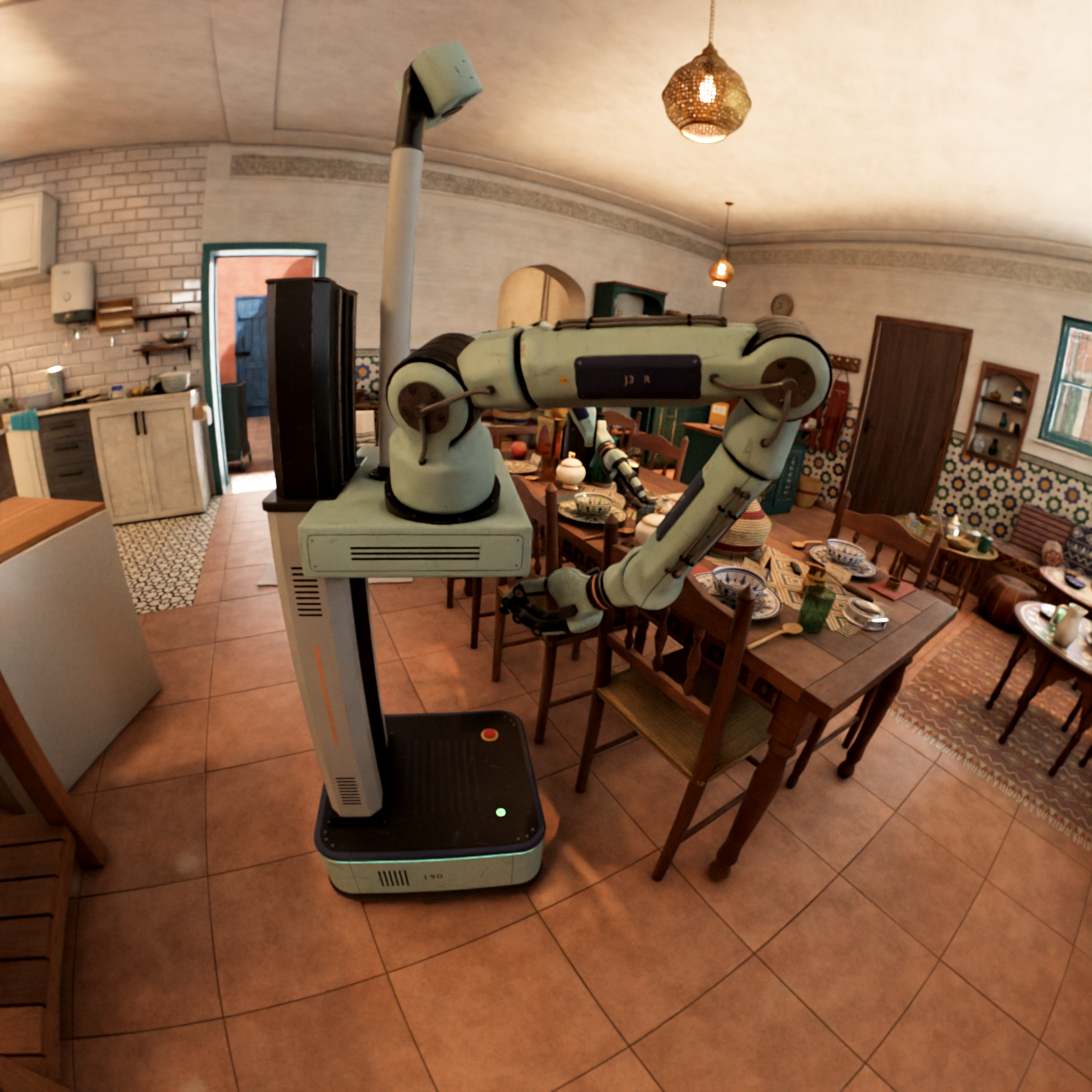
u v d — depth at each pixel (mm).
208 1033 609
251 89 1873
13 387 2298
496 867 1005
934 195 2498
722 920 1061
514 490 809
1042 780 1418
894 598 1236
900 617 1146
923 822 1321
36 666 956
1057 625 1432
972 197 2283
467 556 659
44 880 627
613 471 1447
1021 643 1730
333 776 917
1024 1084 471
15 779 822
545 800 1416
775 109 2079
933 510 3964
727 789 1497
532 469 2077
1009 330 3017
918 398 3909
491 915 1045
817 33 1302
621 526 1572
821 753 1659
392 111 2499
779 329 439
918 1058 633
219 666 1753
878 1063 649
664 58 1785
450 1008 810
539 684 1948
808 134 2271
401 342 729
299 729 1536
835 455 4811
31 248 1885
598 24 1553
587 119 2626
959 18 868
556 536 1322
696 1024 803
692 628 1171
